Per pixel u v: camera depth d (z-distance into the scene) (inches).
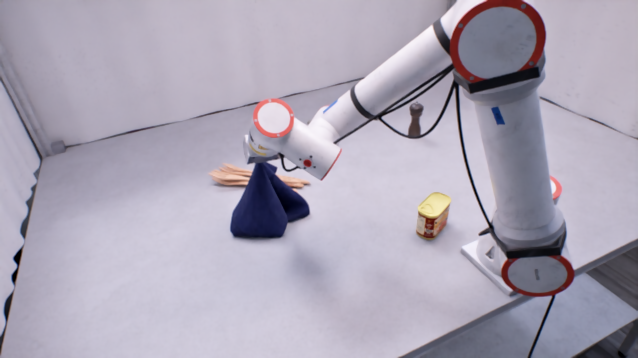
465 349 57.87
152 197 50.05
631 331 62.03
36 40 54.06
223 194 49.76
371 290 36.46
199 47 63.51
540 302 63.67
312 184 50.47
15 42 53.39
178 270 39.75
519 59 21.10
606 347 66.39
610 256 39.28
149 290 37.86
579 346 57.29
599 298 63.68
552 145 54.90
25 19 52.50
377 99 31.42
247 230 42.20
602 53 56.20
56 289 38.59
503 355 56.81
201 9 60.89
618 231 40.85
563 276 27.95
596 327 59.58
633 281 76.94
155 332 34.07
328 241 41.95
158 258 41.26
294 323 34.06
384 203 46.59
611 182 47.50
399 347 31.74
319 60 72.77
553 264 27.63
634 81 53.68
